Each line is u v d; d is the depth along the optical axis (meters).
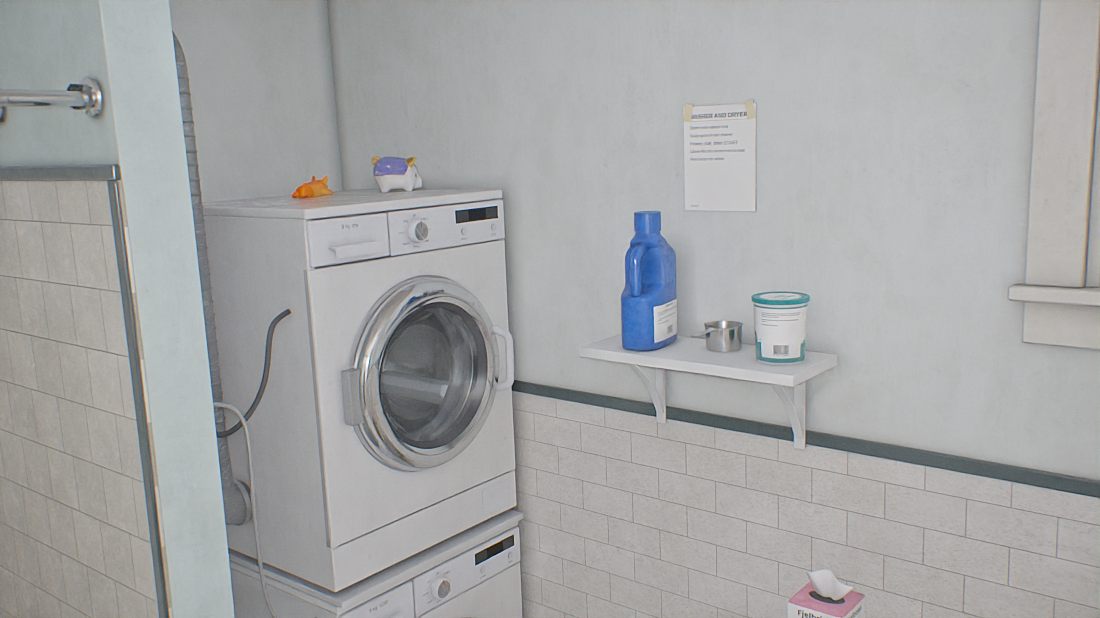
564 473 2.455
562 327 2.388
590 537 2.434
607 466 2.360
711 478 2.172
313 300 1.991
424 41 2.531
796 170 1.929
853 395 1.930
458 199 2.288
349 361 2.088
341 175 2.837
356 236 2.059
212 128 2.508
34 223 1.733
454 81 2.485
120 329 1.594
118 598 1.764
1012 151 1.674
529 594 2.609
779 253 1.982
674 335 2.088
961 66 1.704
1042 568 1.751
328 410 2.045
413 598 2.289
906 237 1.812
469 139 2.485
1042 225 1.647
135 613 1.729
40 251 1.736
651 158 2.142
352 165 2.798
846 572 1.998
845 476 1.963
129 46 1.514
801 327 1.846
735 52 1.972
